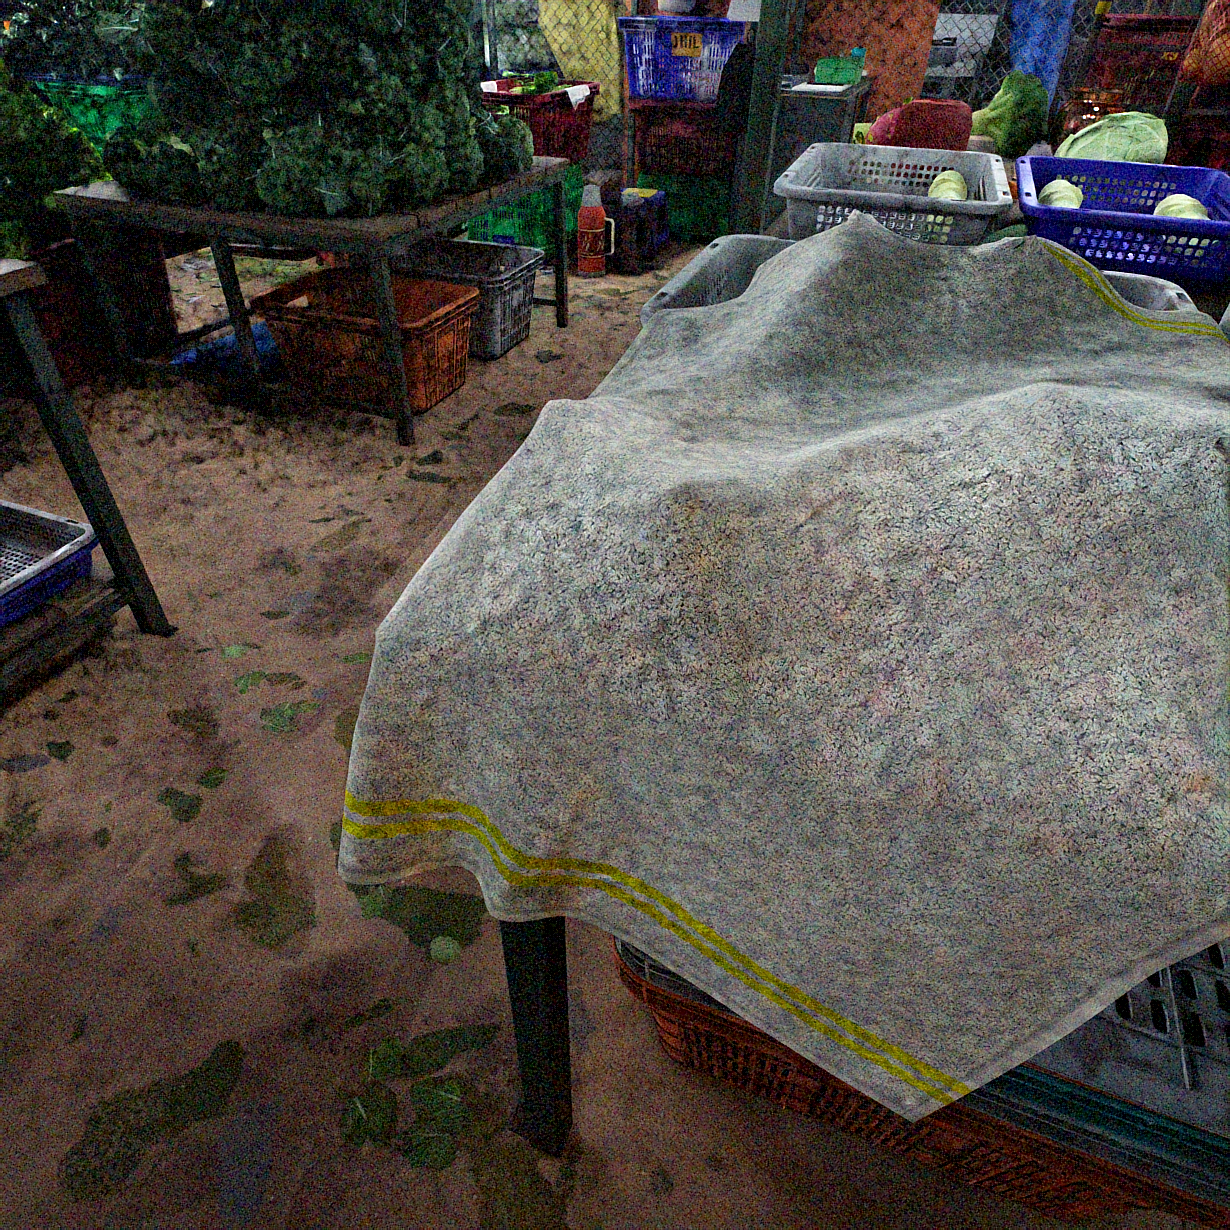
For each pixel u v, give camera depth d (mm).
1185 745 323
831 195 934
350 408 2293
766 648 347
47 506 2005
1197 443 358
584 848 442
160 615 1616
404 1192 877
